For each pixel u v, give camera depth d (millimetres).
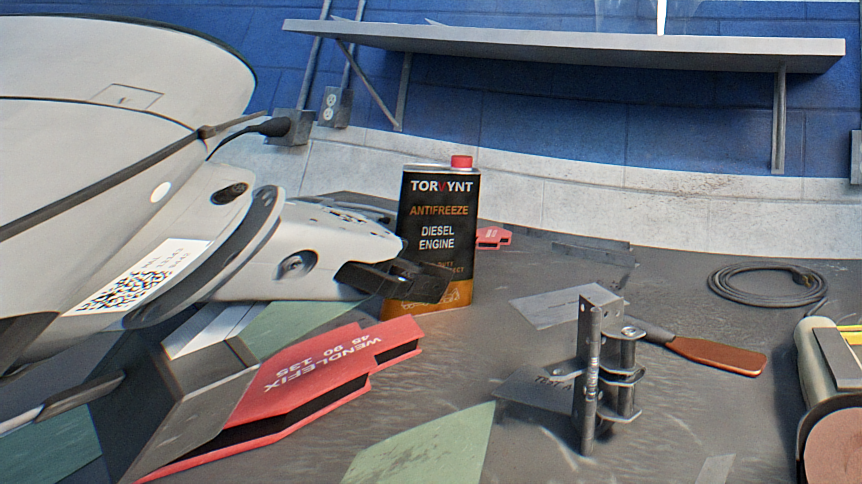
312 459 305
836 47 687
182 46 196
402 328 418
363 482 285
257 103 1136
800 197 906
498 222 926
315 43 1142
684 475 290
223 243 260
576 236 851
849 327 500
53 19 181
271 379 353
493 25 1100
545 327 485
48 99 164
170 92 185
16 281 147
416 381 370
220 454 315
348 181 1034
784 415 354
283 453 312
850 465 238
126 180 168
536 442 312
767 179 924
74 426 360
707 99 986
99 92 171
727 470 294
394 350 395
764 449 315
